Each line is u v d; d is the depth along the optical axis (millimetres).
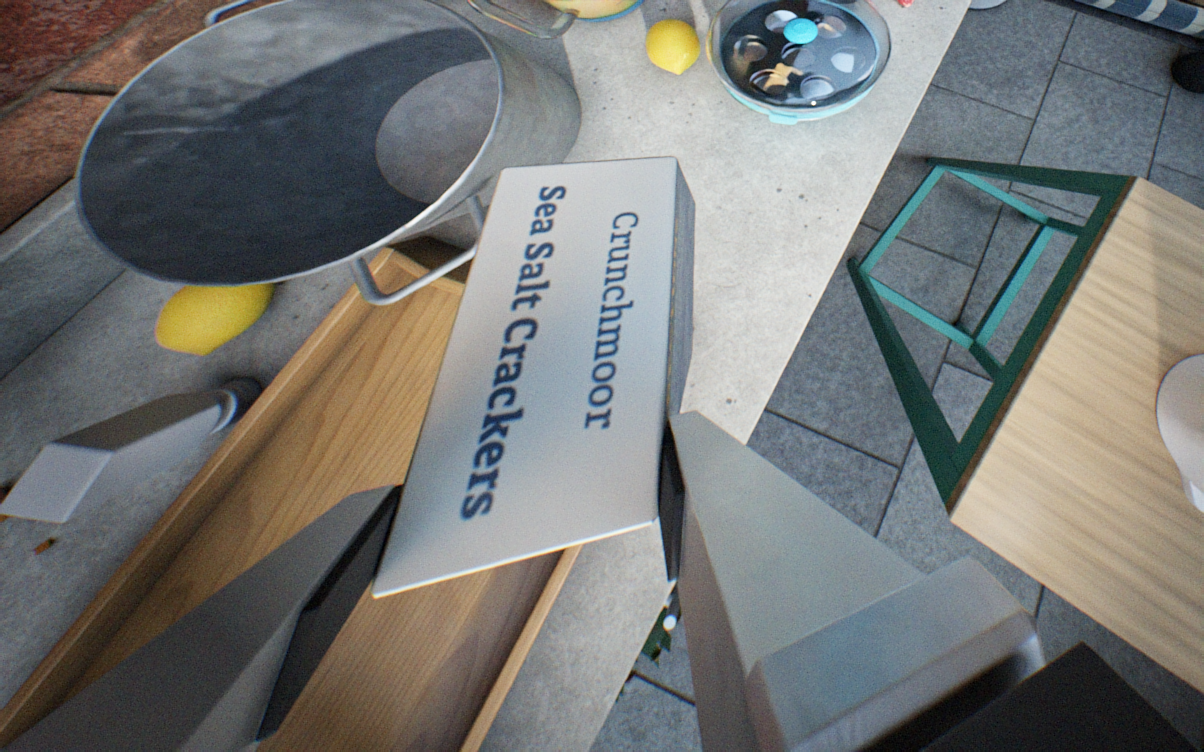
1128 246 493
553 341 102
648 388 99
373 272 372
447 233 425
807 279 427
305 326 389
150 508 338
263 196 344
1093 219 535
